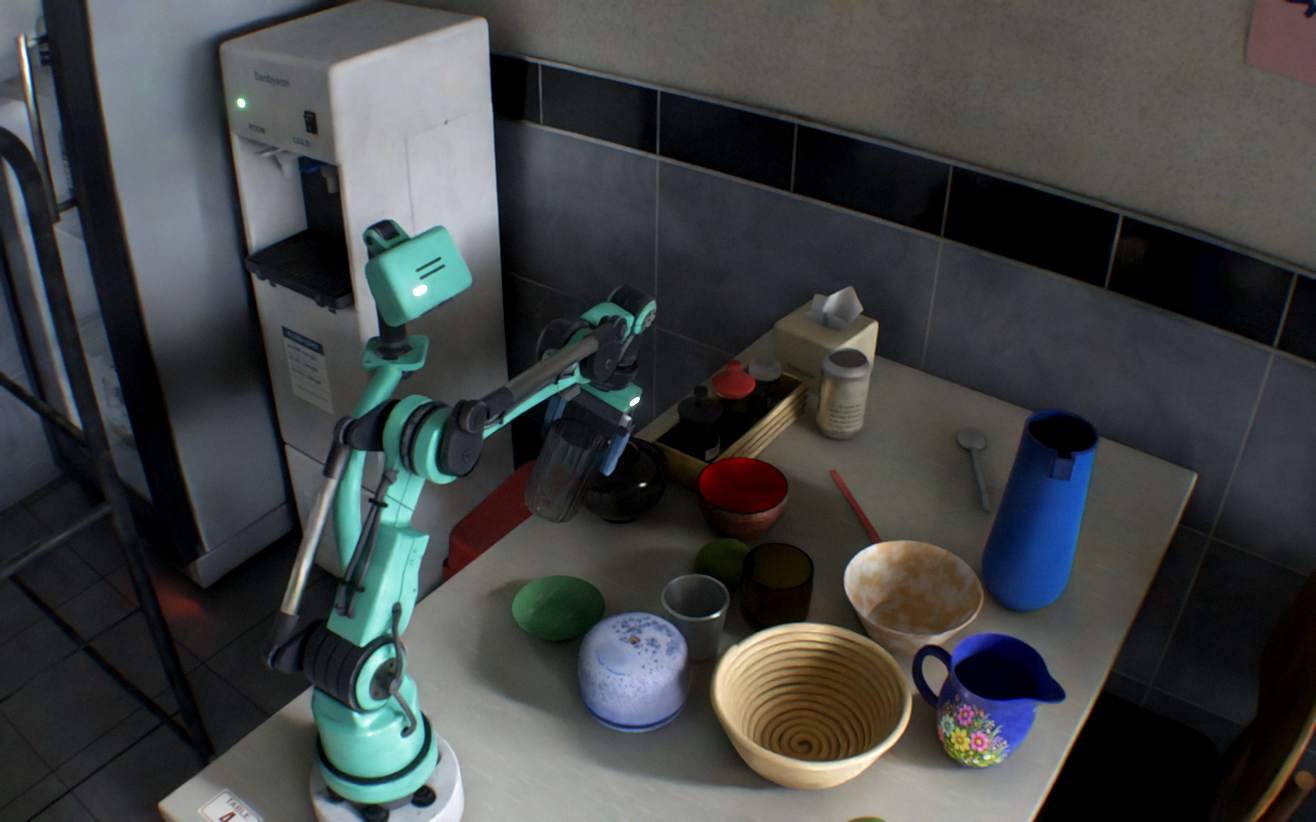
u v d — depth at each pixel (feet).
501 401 2.935
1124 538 4.515
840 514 4.652
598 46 5.930
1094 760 4.643
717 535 4.533
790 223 5.699
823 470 4.904
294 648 2.957
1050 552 3.895
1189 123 4.276
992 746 3.364
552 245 6.784
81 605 7.385
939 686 3.846
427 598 4.191
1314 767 5.124
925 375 5.569
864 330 5.359
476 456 3.001
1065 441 3.946
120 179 5.897
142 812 5.951
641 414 6.988
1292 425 4.521
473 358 6.980
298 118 5.605
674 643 3.668
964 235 5.141
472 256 6.647
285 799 3.371
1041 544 3.882
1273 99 4.001
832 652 3.709
